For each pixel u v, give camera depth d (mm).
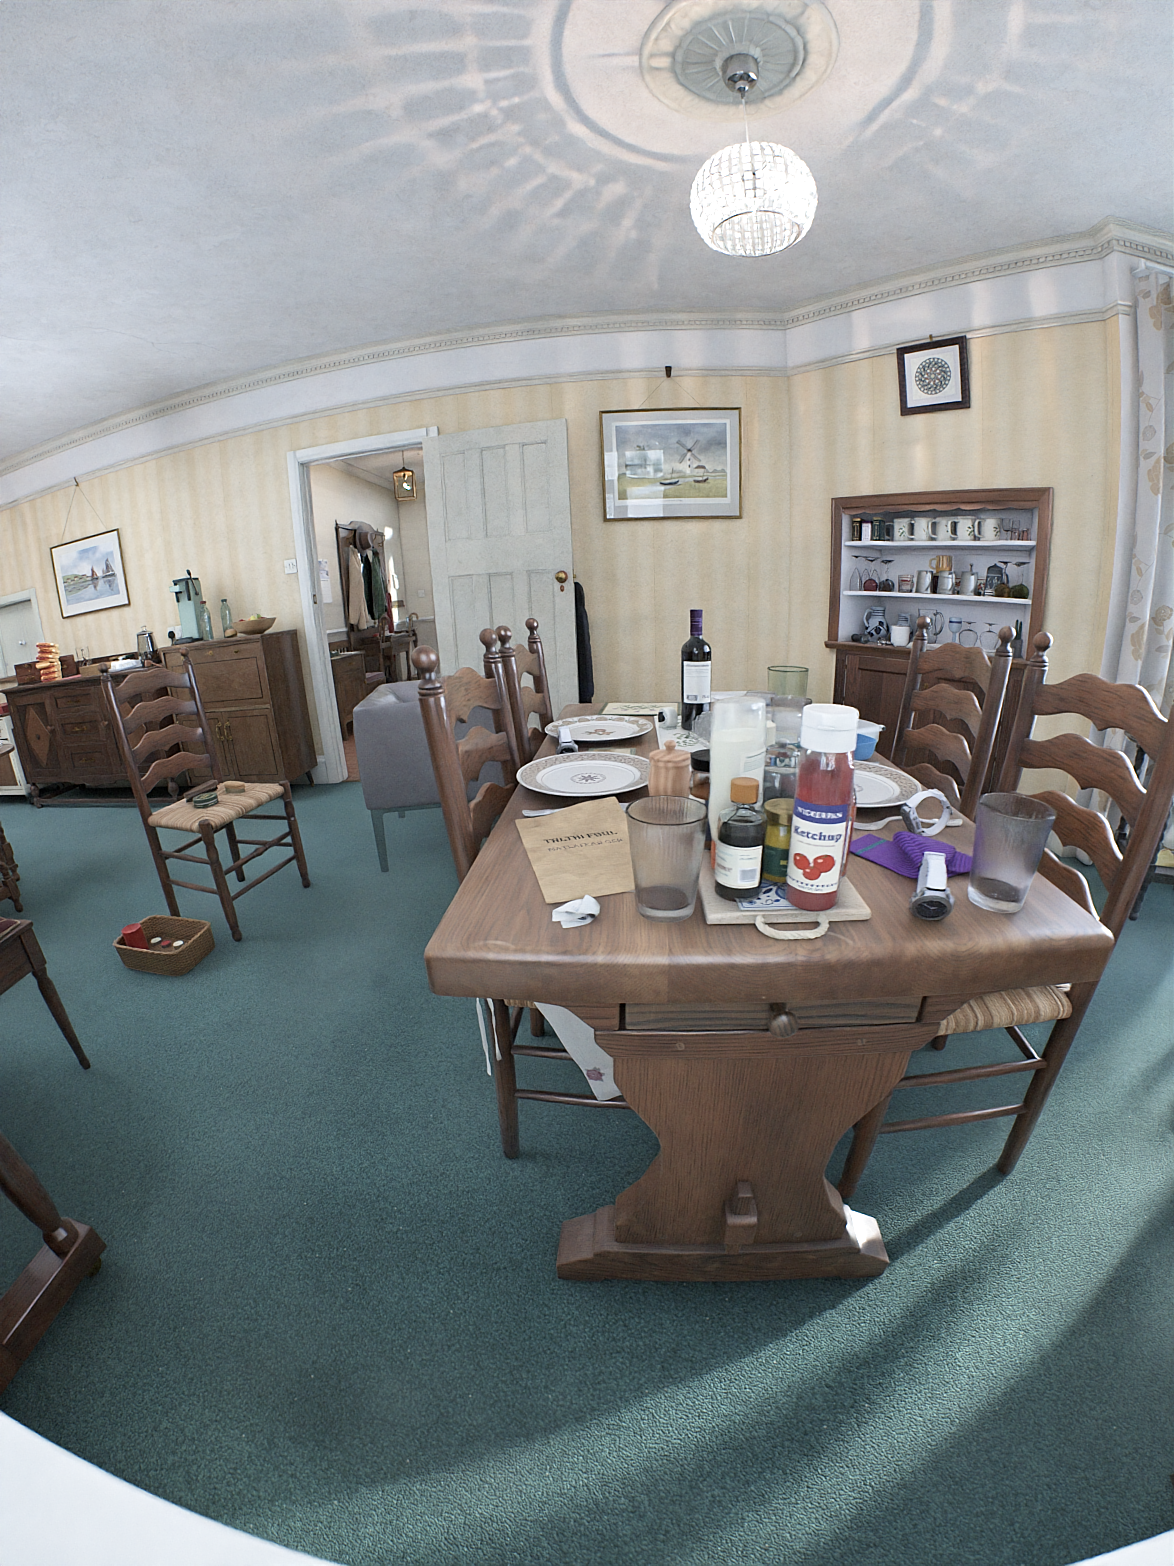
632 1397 669
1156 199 1090
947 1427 549
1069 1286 692
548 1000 597
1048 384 1786
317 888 2322
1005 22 673
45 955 1802
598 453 2920
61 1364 612
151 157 1080
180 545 3294
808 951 555
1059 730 2161
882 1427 573
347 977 1743
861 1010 611
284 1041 1459
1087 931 521
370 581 6050
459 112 1170
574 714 1690
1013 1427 520
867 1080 661
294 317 2300
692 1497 526
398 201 1566
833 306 2324
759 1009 623
